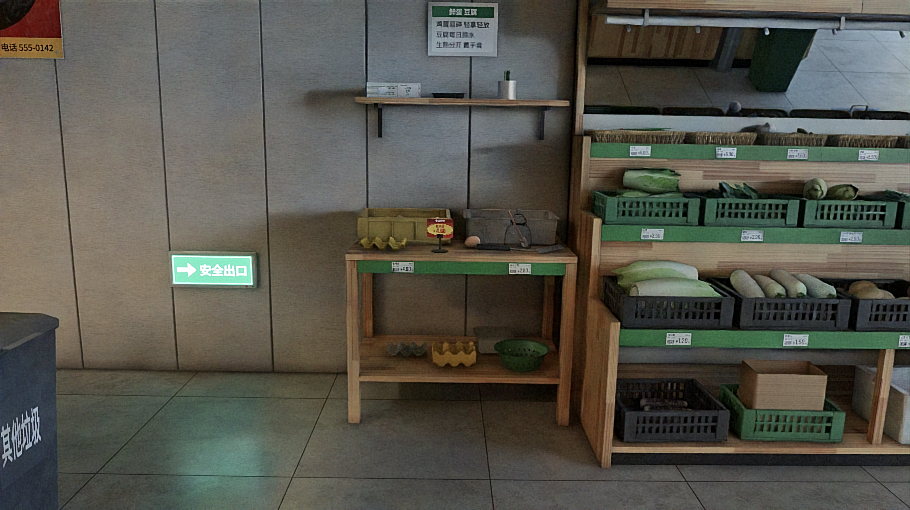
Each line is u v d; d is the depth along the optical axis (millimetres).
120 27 2637
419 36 2649
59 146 2725
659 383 2408
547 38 2652
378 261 2309
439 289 2846
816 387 2171
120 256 2814
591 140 2548
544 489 2005
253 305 2857
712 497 1971
